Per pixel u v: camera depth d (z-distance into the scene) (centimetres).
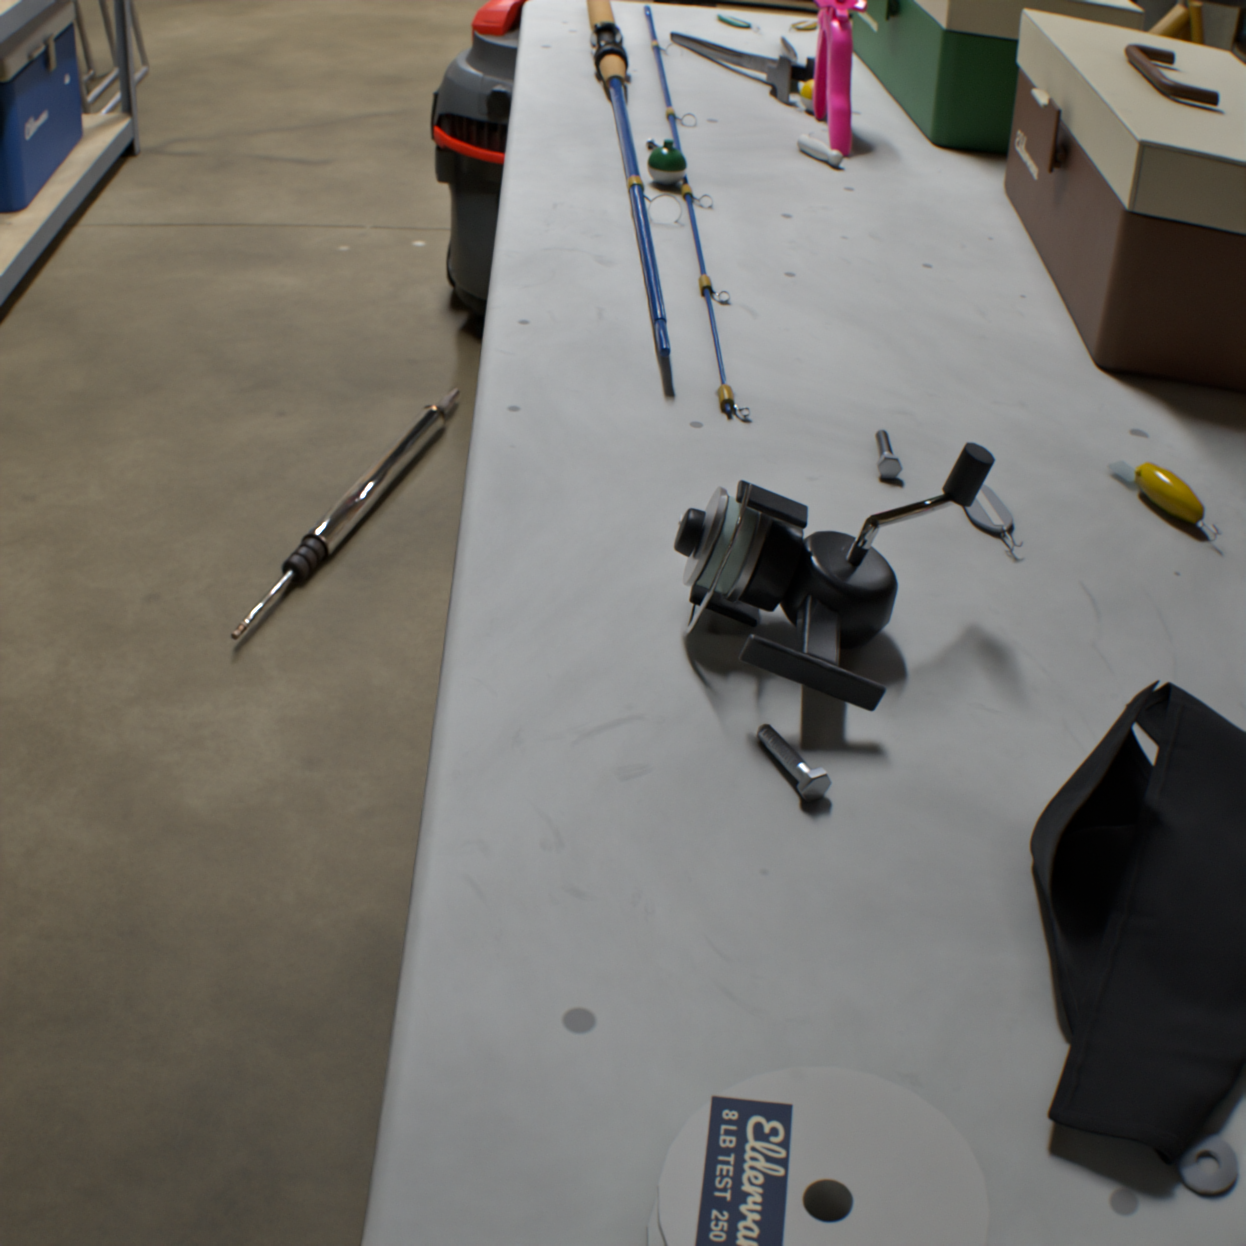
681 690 64.8
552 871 56.4
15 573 203.1
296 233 297.7
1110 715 62.8
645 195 107.6
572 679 65.5
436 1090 48.4
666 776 60.5
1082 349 92.8
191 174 328.5
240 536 209.4
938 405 85.7
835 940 53.1
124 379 247.9
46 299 275.4
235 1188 127.0
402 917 153.3
